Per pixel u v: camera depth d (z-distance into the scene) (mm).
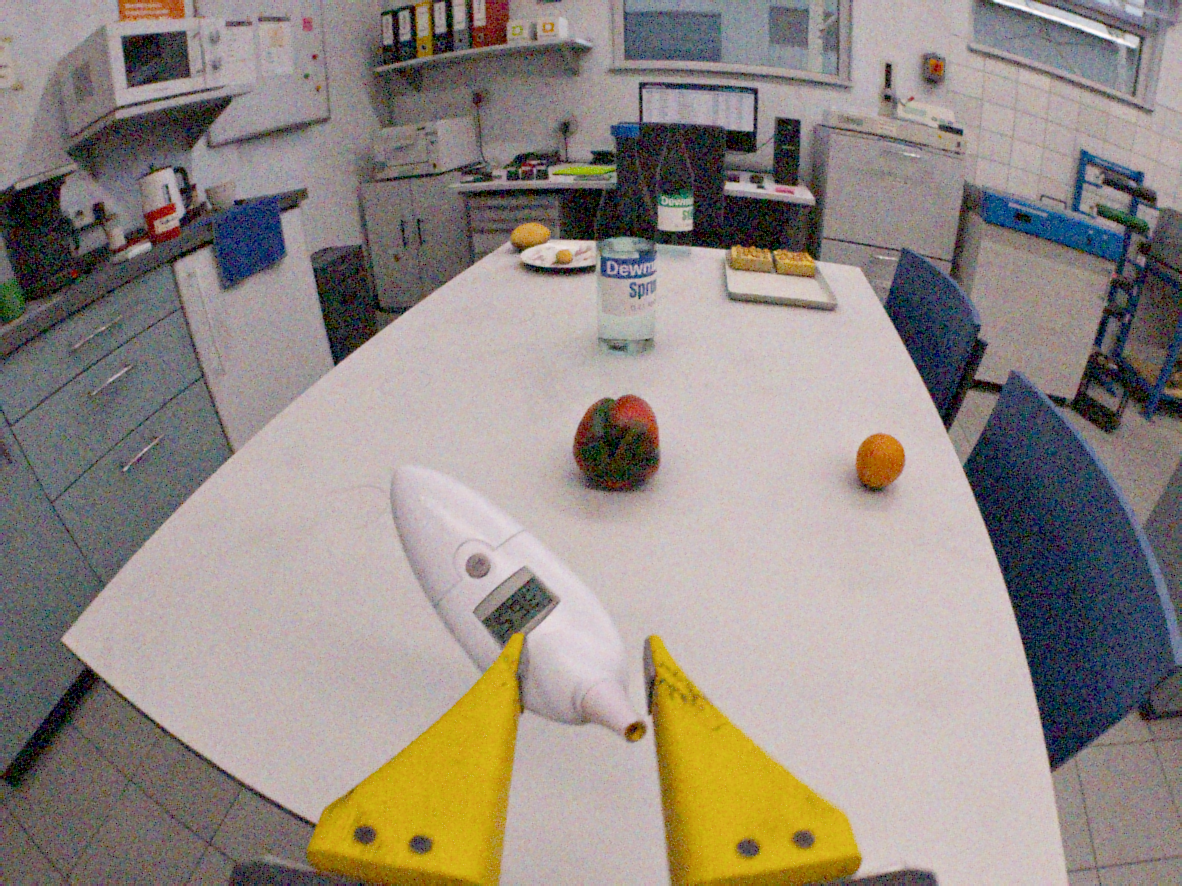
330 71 2123
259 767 271
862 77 2042
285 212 1519
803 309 863
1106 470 349
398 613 387
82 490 940
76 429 911
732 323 809
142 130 1273
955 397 692
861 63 2001
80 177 1097
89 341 917
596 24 2216
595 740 306
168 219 1122
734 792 99
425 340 787
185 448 1286
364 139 2553
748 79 2218
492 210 2228
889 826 237
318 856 78
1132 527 290
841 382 658
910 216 1945
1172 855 524
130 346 1048
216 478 524
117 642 333
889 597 381
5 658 688
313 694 323
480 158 2778
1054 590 381
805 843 82
